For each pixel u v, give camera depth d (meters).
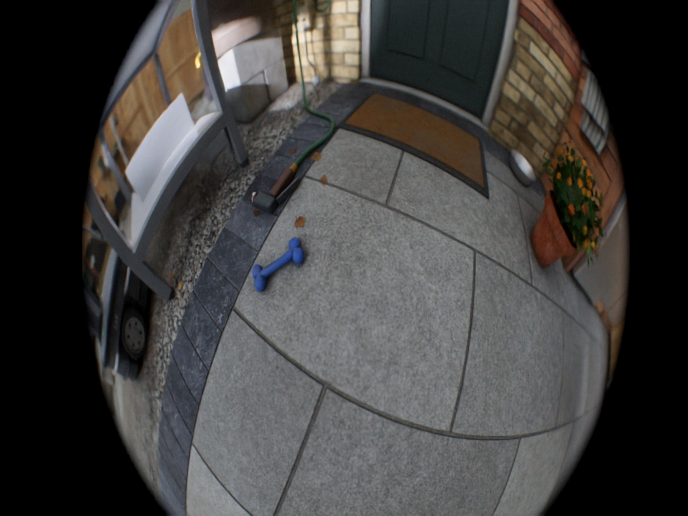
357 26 0.672
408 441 0.262
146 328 0.279
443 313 0.373
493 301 0.375
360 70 0.906
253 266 0.426
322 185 0.539
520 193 0.566
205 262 0.430
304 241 0.456
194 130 0.392
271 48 0.687
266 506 0.172
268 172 0.582
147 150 0.228
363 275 0.416
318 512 0.186
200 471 0.157
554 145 0.454
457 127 0.725
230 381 0.300
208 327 0.348
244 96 0.689
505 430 0.224
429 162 0.590
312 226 0.475
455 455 0.231
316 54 0.870
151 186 0.294
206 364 0.306
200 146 0.376
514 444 0.194
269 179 0.564
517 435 0.204
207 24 0.174
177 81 1.394
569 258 0.357
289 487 0.210
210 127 0.388
